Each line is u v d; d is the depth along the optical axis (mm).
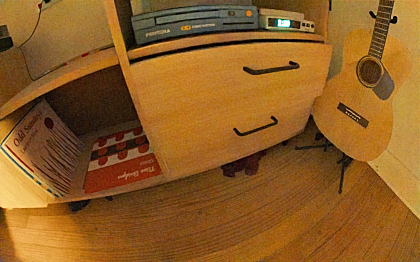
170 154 422
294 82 360
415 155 194
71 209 479
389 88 227
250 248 357
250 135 478
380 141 271
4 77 280
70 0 412
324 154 578
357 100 359
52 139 475
